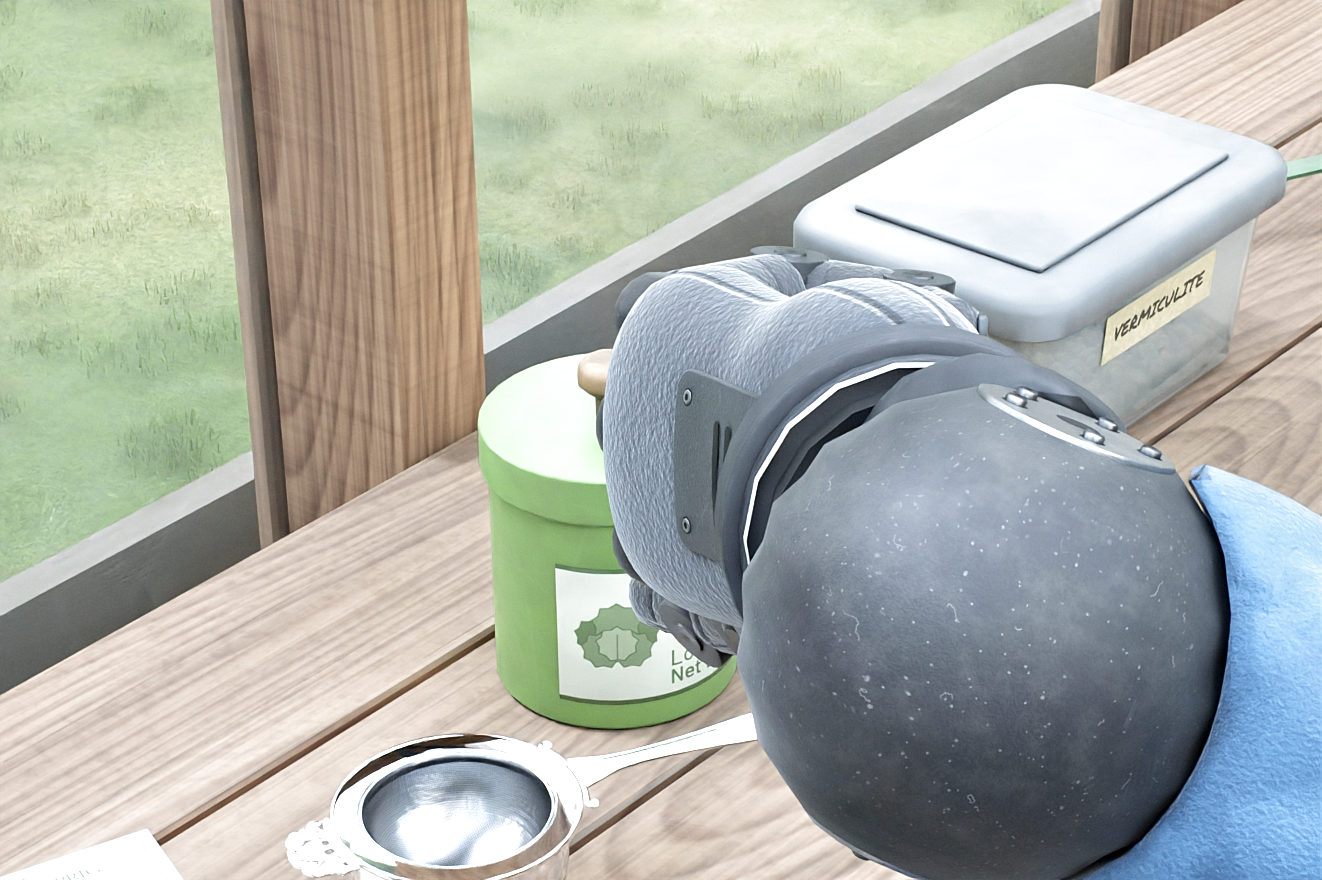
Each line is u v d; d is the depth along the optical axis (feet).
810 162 7.999
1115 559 1.422
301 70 3.705
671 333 1.951
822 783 1.464
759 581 1.489
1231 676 1.448
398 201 3.703
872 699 1.422
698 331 1.927
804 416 1.688
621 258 7.579
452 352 3.869
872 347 1.701
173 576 6.633
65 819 3.244
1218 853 1.450
